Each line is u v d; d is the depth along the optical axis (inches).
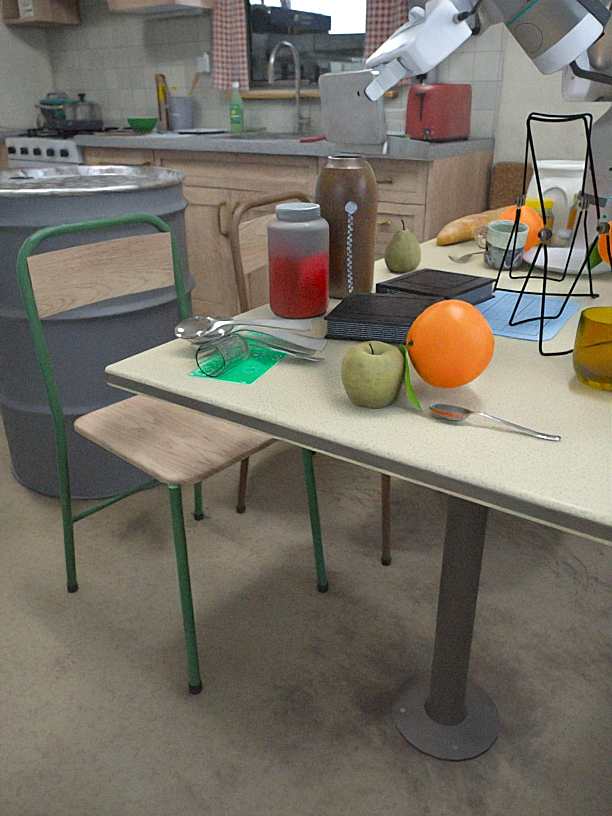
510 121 100.00
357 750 46.77
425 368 29.27
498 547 67.64
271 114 122.56
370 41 105.32
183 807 43.12
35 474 76.81
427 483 25.35
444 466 24.92
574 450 25.93
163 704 50.47
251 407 29.80
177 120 127.94
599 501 22.66
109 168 83.55
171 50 130.22
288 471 81.78
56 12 136.01
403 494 76.81
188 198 112.29
